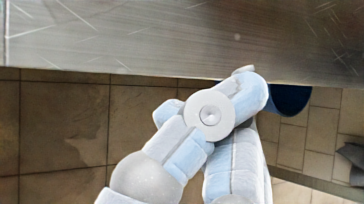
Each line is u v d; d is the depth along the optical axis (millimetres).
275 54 671
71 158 1378
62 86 1319
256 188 128
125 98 1484
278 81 688
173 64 533
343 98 1650
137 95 1517
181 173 126
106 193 122
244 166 133
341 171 1669
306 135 1790
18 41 401
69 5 429
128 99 1494
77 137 1381
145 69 505
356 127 1613
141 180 120
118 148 1497
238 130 149
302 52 721
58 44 428
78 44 443
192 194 1785
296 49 708
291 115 1628
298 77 724
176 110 174
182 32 535
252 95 135
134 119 1524
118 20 470
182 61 543
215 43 578
